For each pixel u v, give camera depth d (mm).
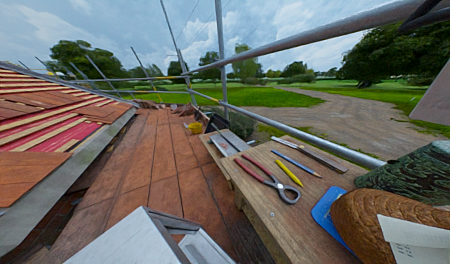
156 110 3029
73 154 832
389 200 143
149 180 933
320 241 169
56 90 1534
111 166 1093
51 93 1362
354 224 140
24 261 528
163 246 177
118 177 968
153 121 2243
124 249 174
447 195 150
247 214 546
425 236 81
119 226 202
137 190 850
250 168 310
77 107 1396
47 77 1631
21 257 535
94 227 639
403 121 6915
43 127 905
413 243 79
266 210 210
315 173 282
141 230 196
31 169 609
